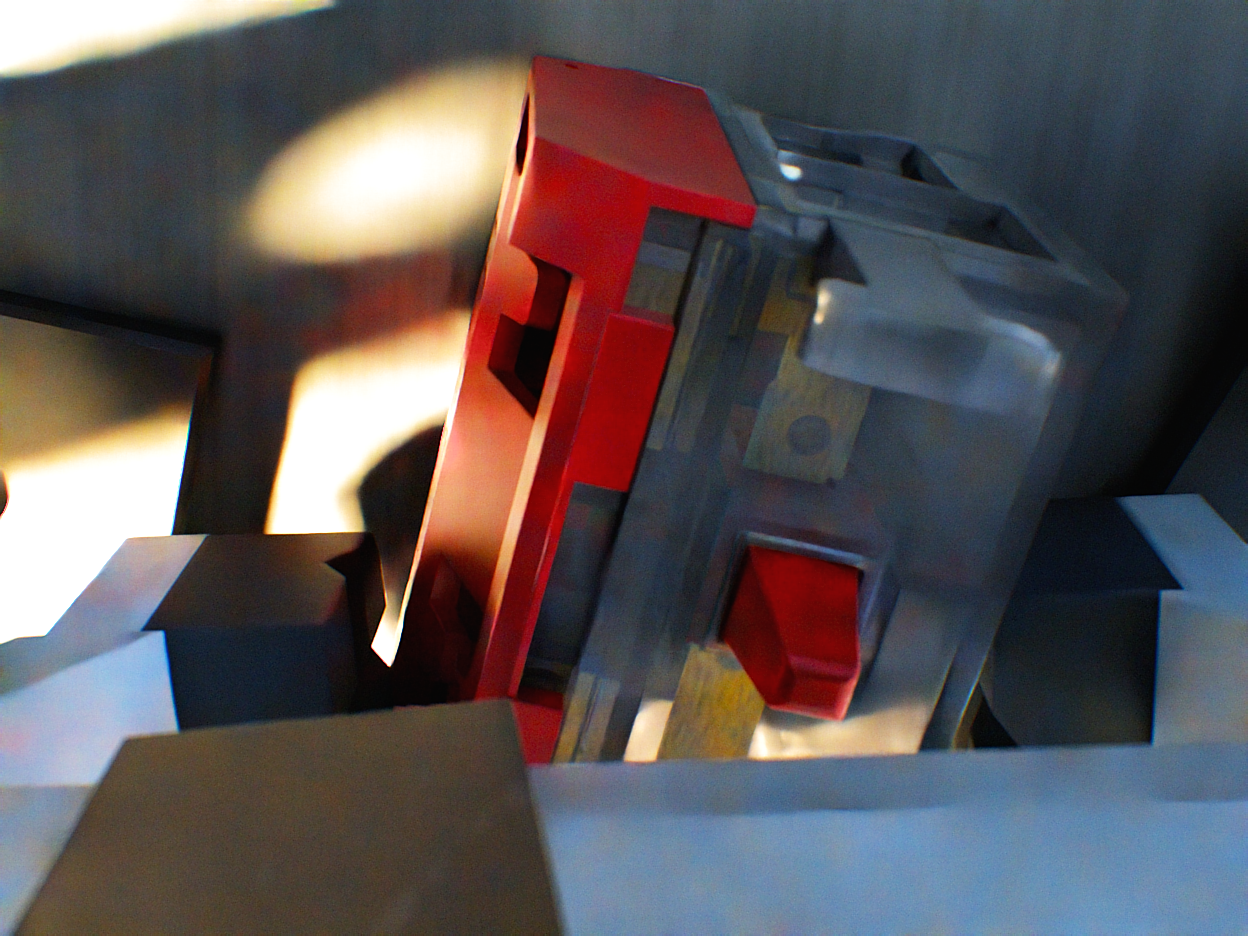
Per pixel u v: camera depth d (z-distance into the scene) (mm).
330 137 101
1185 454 109
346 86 100
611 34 99
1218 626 83
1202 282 107
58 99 99
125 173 101
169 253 103
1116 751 54
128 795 50
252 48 99
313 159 102
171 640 88
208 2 98
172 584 94
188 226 103
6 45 98
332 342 106
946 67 101
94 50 98
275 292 105
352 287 105
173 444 105
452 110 101
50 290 104
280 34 98
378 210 103
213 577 95
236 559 97
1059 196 105
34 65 99
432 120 101
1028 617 87
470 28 99
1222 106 103
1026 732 89
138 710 87
